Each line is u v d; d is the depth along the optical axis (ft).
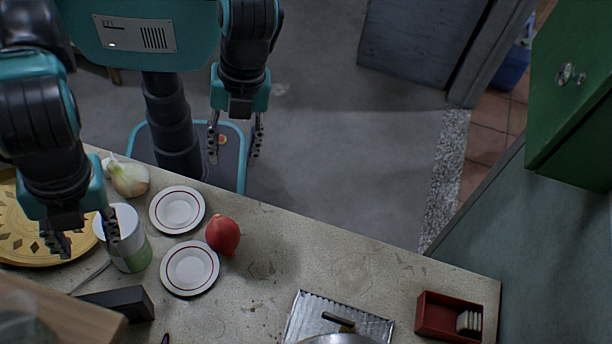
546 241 2.861
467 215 4.713
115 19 3.468
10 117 1.290
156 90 4.403
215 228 3.020
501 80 8.267
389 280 3.209
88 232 3.149
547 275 2.715
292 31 8.741
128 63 3.852
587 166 2.266
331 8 9.211
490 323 3.124
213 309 2.980
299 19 8.939
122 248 2.709
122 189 3.167
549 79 2.453
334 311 3.009
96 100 7.414
